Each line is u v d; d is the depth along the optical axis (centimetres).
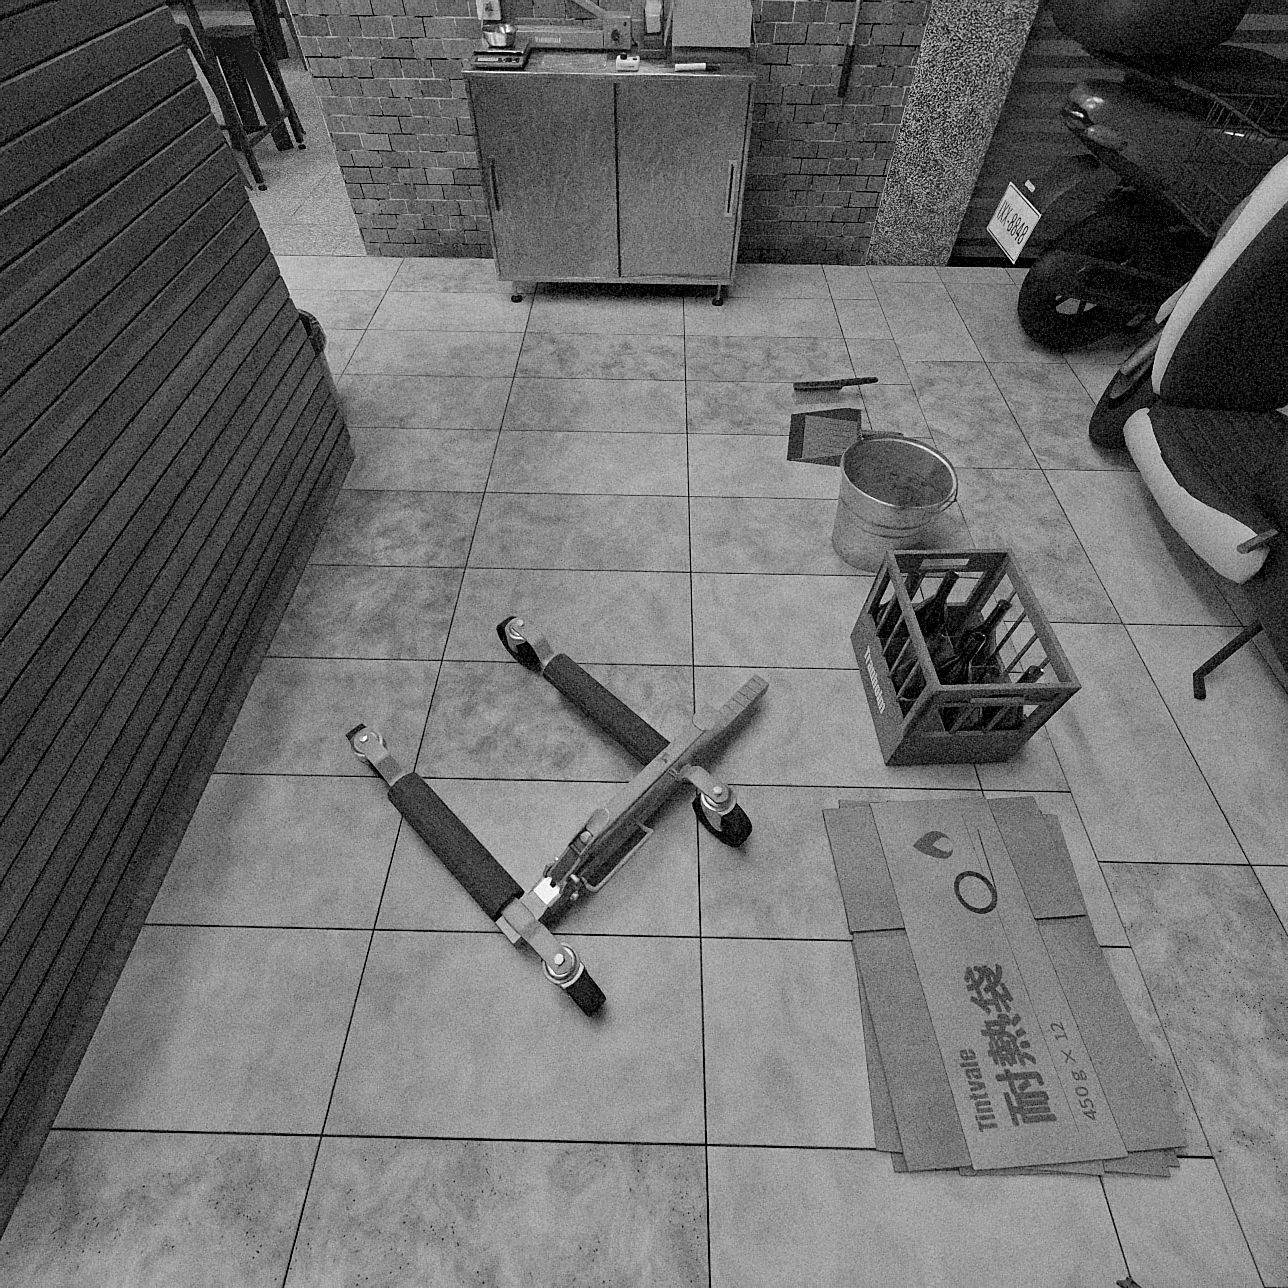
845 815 131.0
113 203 109.0
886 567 136.1
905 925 118.6
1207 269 151.6
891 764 138.8
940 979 113.3
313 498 175.0
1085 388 226.3
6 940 93.4
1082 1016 110.2
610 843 120.1
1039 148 255.3
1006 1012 110.4
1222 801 135.9
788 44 224.4
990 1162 98.5
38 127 95.8
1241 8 152.4
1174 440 161.7
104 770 109.6
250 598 148.4
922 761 138.1
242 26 335.3
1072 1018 110.0
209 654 135.0
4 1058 93.7
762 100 236.7
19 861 95.0
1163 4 151.1
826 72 230.0
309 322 194.9
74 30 101.1
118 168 109.8
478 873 113.5
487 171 220.3
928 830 129.2
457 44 226.0
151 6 116.2
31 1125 98.5
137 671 116.1
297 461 166.8
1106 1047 107.5
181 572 126.5
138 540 115.7
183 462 126.4
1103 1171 98.6
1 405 91.0
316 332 188.6
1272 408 166.8
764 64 228.7
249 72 332.2
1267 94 168.1
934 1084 104.3
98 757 108.3
